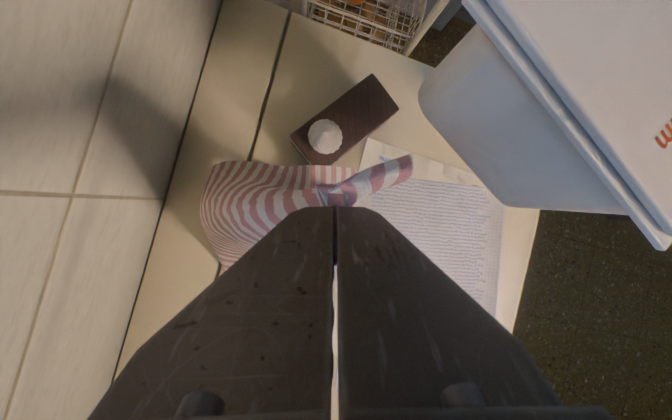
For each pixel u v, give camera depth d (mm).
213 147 315
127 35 193
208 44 315
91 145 187
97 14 166
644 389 1412
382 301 59
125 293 281
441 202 368
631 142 120
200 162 313
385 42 666
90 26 163
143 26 206
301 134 293
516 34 112
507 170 188
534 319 1282
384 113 310
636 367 1401
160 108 256
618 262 1373
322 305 57
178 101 284
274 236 81
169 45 244
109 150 205
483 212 380
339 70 342
